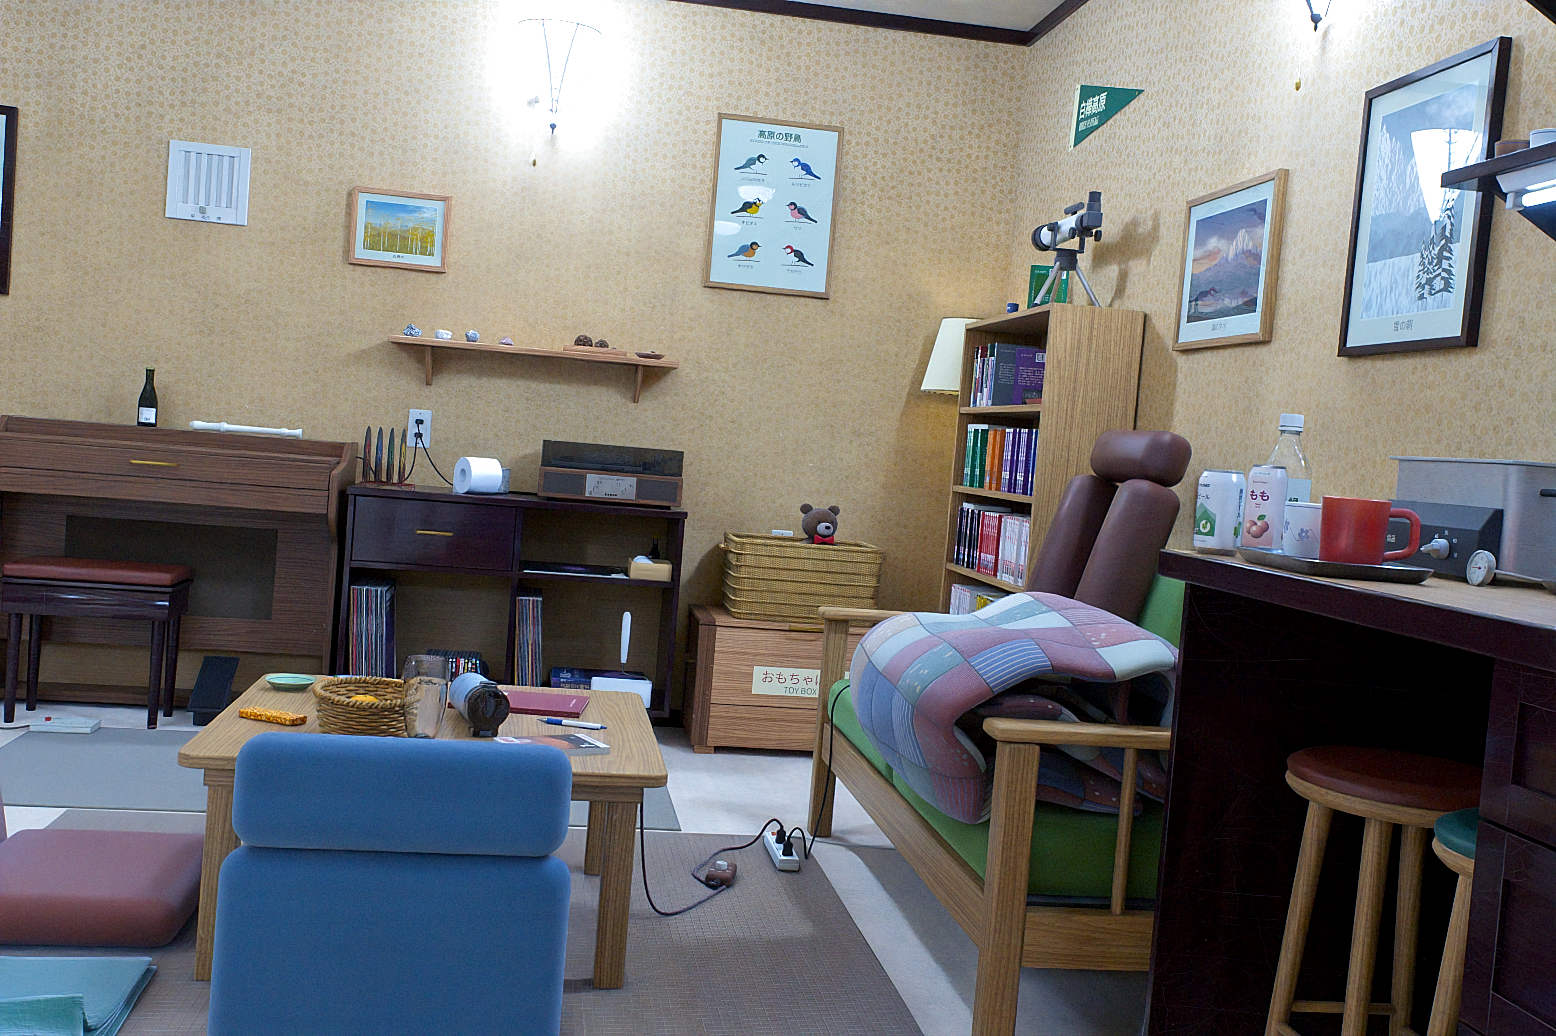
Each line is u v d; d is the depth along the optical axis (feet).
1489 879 4.841
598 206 15.800
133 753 13.056
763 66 15.976
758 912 10.065
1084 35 14.691
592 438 15.935
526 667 14.728
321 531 14.997
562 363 15.840
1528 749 4.740
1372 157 9.199
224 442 14.790
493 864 6.603
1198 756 7.232
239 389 15.362
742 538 16.013
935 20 16.155
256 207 15.283
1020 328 14.444
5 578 13.757
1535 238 7.702
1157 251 12.483
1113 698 8.272
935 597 16.614
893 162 16.250
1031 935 7.491
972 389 14.944
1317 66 10.069
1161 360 12.226
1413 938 7.072
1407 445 8.675
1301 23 10.339
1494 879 4.817
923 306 16.396
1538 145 6.506
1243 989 7.339
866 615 12.043
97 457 13.824
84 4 14.929
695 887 10.504
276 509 14.090
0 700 14.872
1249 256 10.713
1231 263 10.988
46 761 12.552
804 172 16.059
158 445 14.181
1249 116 11.004
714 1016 8.203
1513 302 7.833
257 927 6.415
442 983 6.548
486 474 14.677
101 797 11.582
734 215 15.973
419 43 15.429
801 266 16.116
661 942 9.316
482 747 6.596
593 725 9.397
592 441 15.937
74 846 9.310
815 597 15.091
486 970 6.574
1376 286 9.040
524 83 15.610
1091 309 12.504
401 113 15.442
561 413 15.870
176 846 9.483
